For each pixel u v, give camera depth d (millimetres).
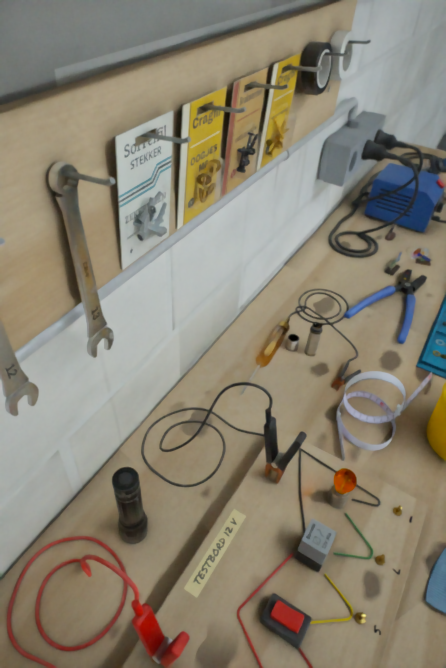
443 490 599
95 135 334
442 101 2018
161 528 547
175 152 426
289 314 836
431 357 770
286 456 513
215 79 435
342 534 520
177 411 666
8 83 296
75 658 451
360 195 1152
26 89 308
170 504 568
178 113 407
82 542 531
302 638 434
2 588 493
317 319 830
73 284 376
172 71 378
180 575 510
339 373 738
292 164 775
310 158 843
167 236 465
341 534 520
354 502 549
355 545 512
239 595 469
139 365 594
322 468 580
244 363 744
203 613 456
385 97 1139
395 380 612
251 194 680
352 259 973
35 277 338
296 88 597
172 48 415
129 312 523
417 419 680
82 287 367
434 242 1037
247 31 452
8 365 329
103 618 477
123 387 578
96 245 382
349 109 861
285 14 564
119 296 494
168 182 423
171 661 365
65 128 309
